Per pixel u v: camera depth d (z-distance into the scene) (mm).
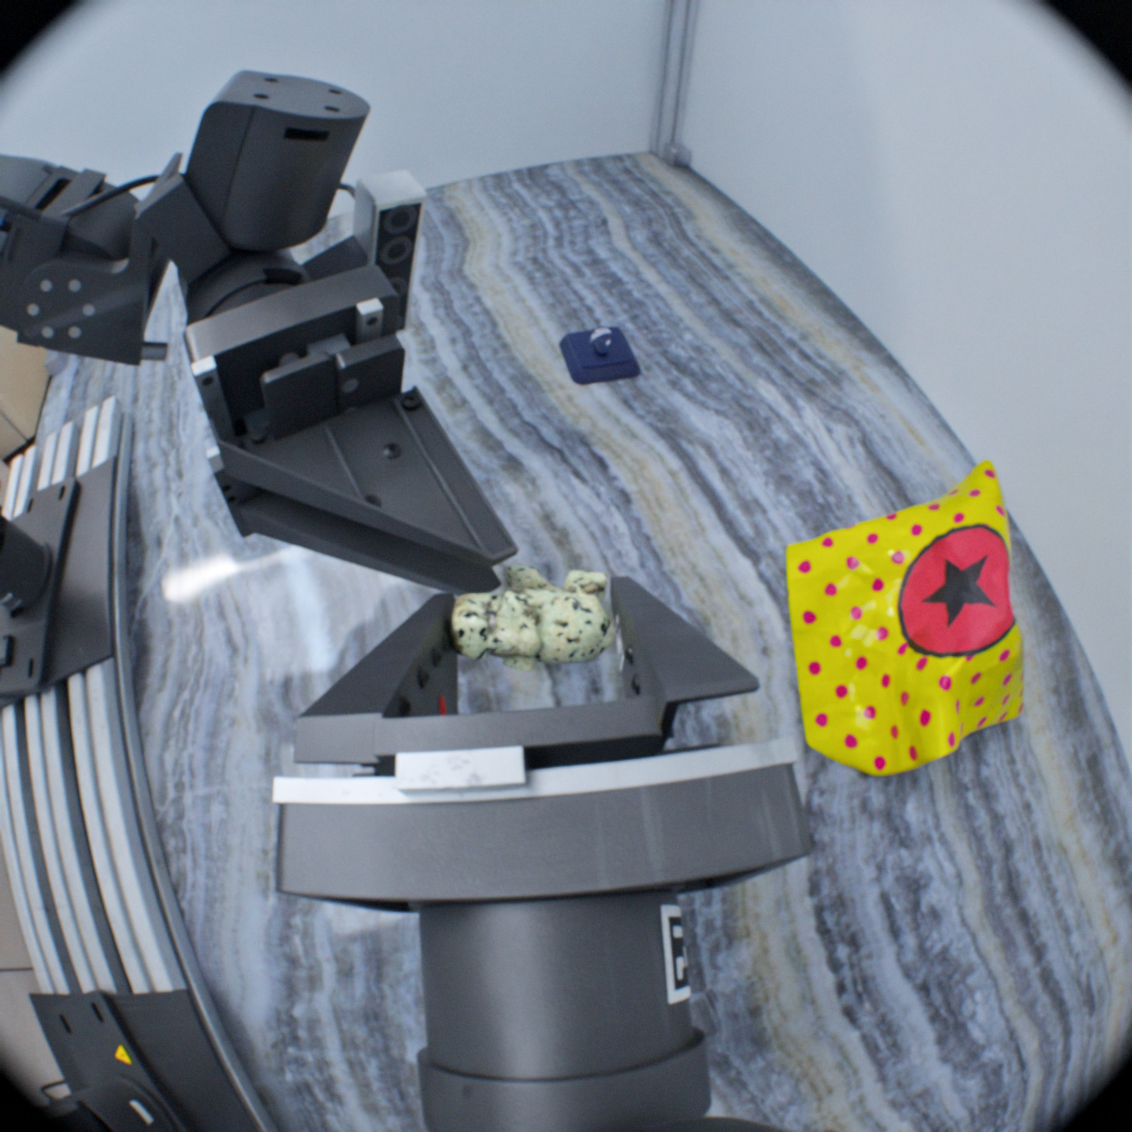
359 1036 257
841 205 457
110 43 243
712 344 486
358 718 107
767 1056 251
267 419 177
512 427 442
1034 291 301
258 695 351
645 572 390
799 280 539
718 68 488
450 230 569
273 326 153
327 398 180
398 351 176
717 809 94
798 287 533
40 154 298
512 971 83
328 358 164
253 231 170
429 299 513
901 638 332
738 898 299
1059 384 315
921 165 339
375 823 95
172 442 445
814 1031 256
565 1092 67
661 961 90
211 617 374
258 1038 248
